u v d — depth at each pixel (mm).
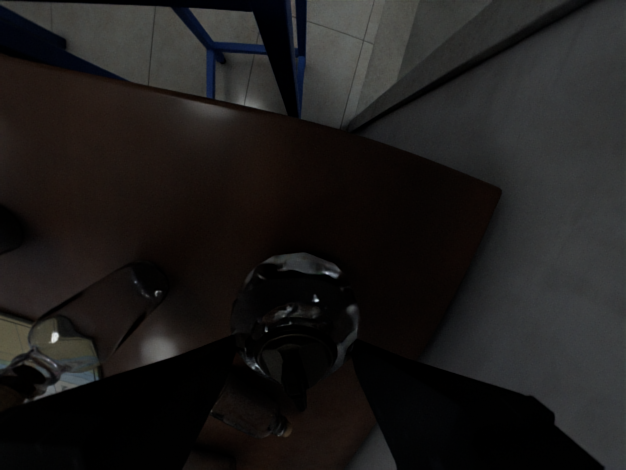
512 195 159
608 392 83
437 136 282
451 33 835
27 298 144
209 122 119
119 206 129
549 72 139
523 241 144
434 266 171
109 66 743
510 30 163
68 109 106
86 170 119
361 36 815
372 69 866
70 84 102
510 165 165
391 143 448
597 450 81
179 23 726
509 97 173
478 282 177
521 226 148
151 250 142
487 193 154
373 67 863
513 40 167
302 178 137
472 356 164
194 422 65
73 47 700
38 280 139
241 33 767
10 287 139
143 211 132
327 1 756
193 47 763
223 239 145
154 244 141
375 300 176
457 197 153
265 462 263
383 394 79
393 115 464
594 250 101
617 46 100
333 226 150
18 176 114
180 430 57
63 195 122
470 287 185
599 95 107
